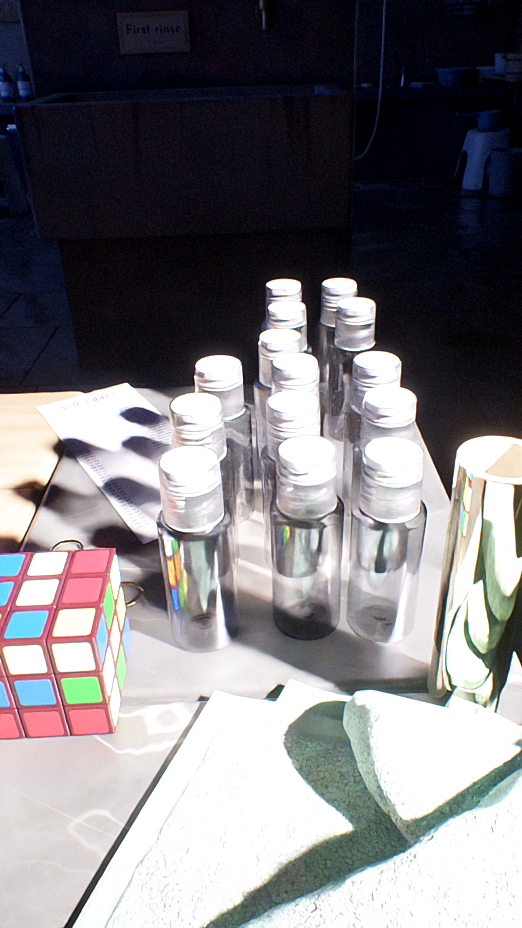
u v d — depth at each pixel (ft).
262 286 6.042
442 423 5.316
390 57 13.362
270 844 0.800
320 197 5.562
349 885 0.657
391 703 0.931
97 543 1.367
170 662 1.099
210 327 6.226
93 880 0.817
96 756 0.958
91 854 0.843
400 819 0.761
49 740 0.983
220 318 6.184
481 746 0.812
